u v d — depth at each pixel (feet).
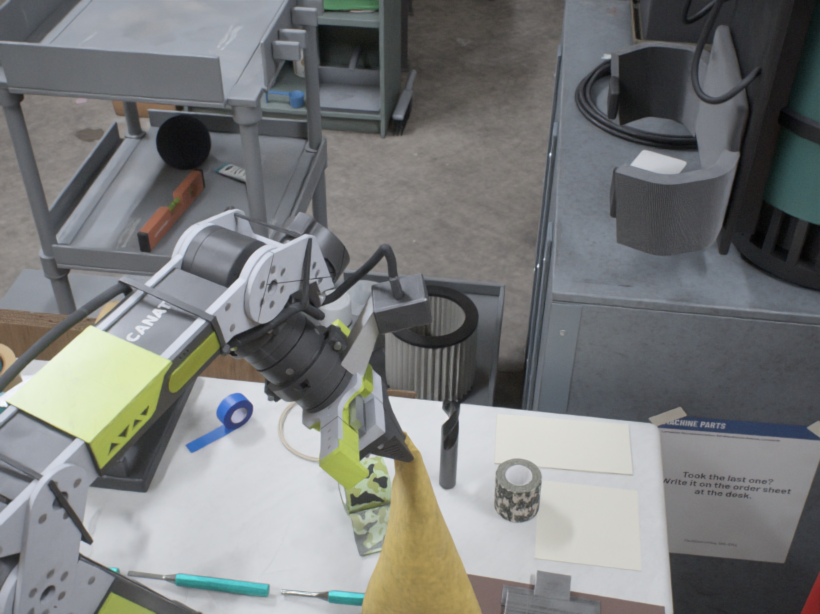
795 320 3.826
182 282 2.249
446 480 3.701
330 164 10.118
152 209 6.201
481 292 7.498
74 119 10.803
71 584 2.009
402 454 2.757
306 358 2.516
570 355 4.088
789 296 3.890
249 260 2.251
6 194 9.661
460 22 12.801
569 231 4.220
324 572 3.453
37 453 1.909
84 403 1.982
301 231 2.540
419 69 11.768
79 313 2.138
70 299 6.059
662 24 5.509
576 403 4.262
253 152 5.182
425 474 2.827
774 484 4.402
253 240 2.313
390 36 10.217
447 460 3.631
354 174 9.974
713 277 3.980
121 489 3.715
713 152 3.843
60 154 10.240
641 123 4.937
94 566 2.186
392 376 6.585
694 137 4.343
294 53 5.044
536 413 4.052
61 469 1.863
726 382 4.071
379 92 10.732
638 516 3.642
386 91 10.298
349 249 8.997
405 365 6.384
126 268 5.709
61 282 5.950
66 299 6.035
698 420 4.223
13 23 5.341
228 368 5.293
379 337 6.955
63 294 6.005
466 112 10.969
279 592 3.389
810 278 3.873
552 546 3.537
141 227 6.051
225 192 6.354
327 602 3.360
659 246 3.677
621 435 3.944
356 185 9.818
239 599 3.367
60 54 4.888
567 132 4.865
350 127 10.608
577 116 4.988
